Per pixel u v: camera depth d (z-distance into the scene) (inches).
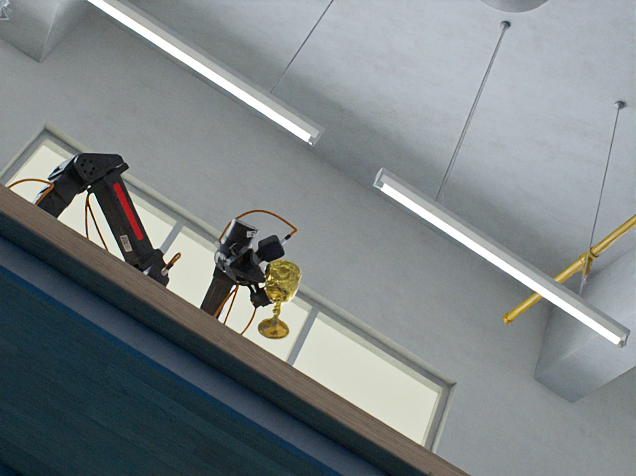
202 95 215.09
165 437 58.04
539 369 211.99
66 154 194.44
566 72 180.06
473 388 203.33
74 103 197.76
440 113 198.52
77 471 67.36
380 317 202.72
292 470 54.92
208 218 196.91
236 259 73.59
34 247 48.32
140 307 48.54
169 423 56.50
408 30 186.87
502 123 194.32
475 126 197.48
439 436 193.19
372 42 192.16
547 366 208.94
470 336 211.09
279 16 196.19
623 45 171.39
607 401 218.95
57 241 47.69
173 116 207.86
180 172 200.24
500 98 190.12
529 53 180.21
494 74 186.61
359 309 201.39
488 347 211.68
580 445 207.90
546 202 204.74
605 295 202.70
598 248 173.27
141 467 62.60
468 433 196.16
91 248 48.35
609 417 216.45
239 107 218.14
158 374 52.77
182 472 60.73
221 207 199.98
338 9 189.51
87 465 65.86
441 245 222.61
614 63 174.72
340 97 205.59
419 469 49.82
